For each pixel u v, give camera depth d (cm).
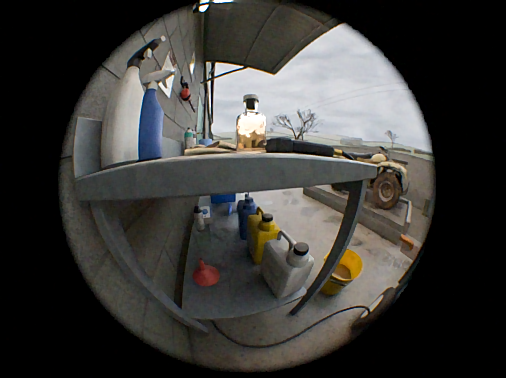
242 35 81.4
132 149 12.7
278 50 108.0
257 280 47.8
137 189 8.5
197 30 46.2
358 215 23.1
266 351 16.5
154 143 22.2
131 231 25.7
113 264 12.2
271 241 46.4
